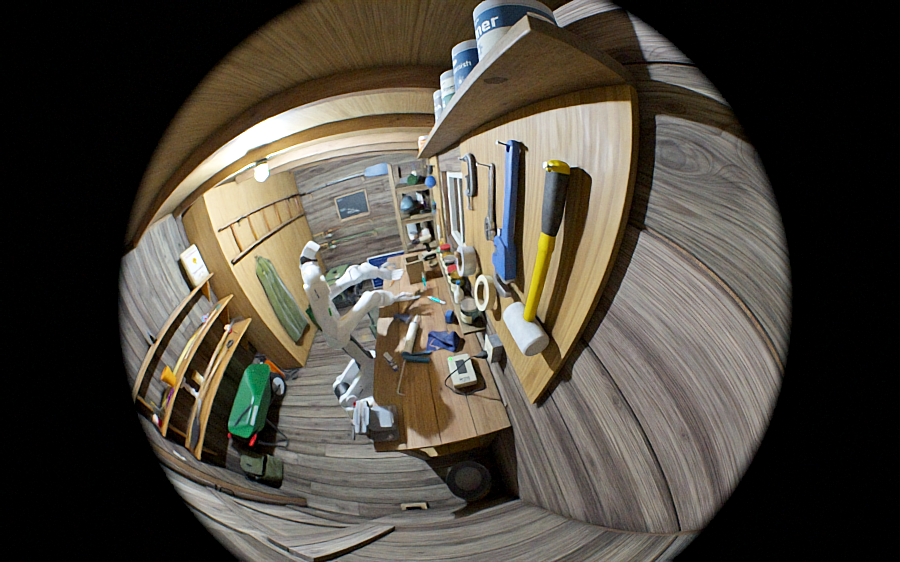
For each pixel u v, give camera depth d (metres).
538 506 0.428
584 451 0.235
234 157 0.379
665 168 0.070
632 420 0.145
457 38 0.136
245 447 0.762
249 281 1.178
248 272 1.165
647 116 0.053
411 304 1.326
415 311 1.266
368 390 1.421
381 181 2.385
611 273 0.182
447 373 0.898
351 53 0.132
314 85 0.199
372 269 1.148
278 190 1.548
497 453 1.071
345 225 2.583
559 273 0.264
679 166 0.054
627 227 0.142
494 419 0.701
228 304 1.077
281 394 1.482
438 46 0.167
